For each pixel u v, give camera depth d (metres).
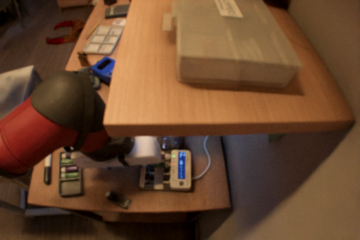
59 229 1.023
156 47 0.185
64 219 1.062
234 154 0.531
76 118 0.240
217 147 0.576
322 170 0.208
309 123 0.153
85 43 0.796
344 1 0.153
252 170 0.415
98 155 0.331
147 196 0.488
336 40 0.178
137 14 0.218
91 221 1.080
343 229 0.158
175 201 0.486
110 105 0.146
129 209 0.466
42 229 1.003
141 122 0.140
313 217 0.213
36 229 0.995
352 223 0.147
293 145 0.273
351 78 0.163
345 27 0.161
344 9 0.156
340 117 0.156
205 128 0.149
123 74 0.163
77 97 0.236
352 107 0.164
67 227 1.038
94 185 0.490
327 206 0.191
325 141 0.206
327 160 0.201
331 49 0.188
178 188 0.478
